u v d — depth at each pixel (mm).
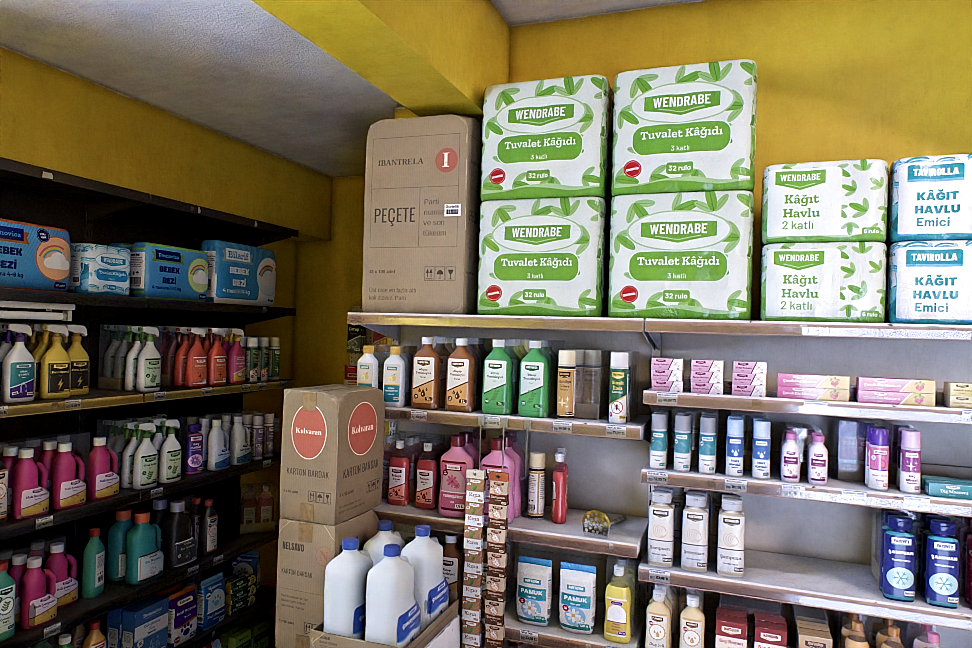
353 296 4122
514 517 2339
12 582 2296
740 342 2312
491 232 2285
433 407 2361
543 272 2221
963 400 1815
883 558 1924
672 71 2090
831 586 1957
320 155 3665
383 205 2432
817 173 1946
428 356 2368
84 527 2889
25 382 2343
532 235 2241
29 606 2357
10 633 2289
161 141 2952
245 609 3387
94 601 2608
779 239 1977
